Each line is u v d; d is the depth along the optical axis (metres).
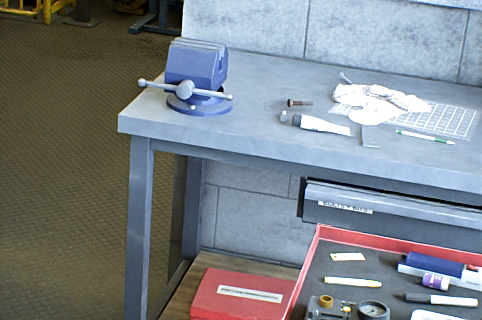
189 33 2.986
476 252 2.348
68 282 3.411
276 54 2.945
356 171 2.310
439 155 2.332
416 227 2.342
